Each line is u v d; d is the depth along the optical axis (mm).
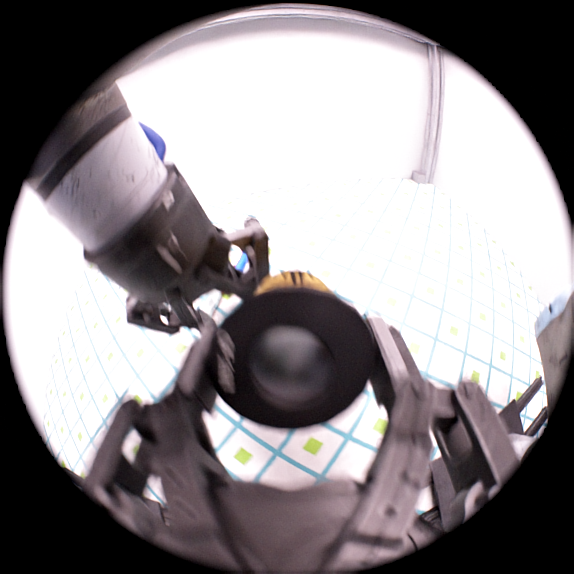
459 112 340
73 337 343
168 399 58
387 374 65
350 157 574
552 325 85
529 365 205
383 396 68
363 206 526
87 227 63
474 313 299
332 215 505
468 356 255
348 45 280
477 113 279
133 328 350
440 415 50
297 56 311
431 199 551
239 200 603
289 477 194
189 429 51
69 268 432
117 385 274
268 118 450
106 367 296
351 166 599
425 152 552
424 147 544
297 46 284
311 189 604
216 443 225
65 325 370
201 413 70
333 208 526
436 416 51
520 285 316
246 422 244
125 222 74
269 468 203
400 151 564
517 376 204
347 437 221
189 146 458
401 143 540
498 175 325
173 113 369
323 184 623
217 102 383
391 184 614
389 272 378
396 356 69
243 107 411
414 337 293
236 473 199
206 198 595
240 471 201
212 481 50
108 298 411
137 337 336
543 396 154
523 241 310
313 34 253
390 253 408
